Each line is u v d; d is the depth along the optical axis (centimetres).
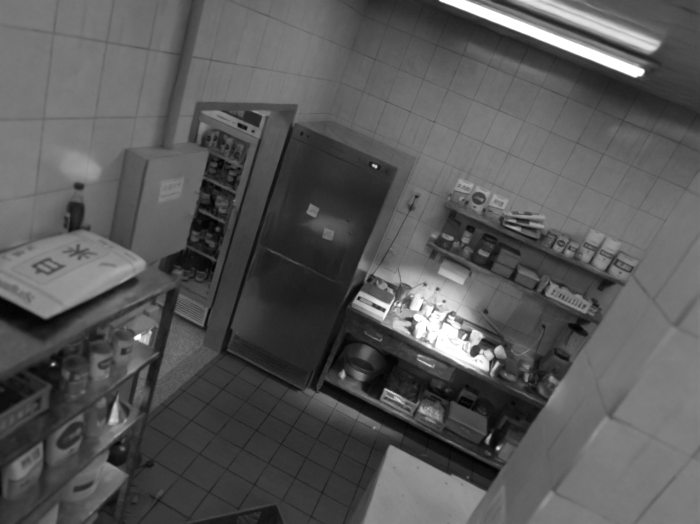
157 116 193.7
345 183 322.9
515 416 385.4
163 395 334.1
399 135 378.8
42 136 147.2
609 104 333.2
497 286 392.7
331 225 334.5
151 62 176.8
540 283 360.3
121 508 220.2
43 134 147.2
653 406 105.6
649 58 225.4
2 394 138.6
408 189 389.4
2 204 144.6
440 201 385.1
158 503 264.8
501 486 153.7
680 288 103.9
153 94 185.6
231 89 236.1
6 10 120.5
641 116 330.0
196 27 183.6
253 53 240.1
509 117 353.3
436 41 351.7
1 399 137.0
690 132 324.8
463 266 386.1
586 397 124.1
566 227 364.7
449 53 351.7
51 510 169.3
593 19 198.3
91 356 158.4
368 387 397.8
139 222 195.1
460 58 350.7
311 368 374.0
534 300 387.6
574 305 356.3
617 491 113.8
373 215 324.1
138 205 190.5
